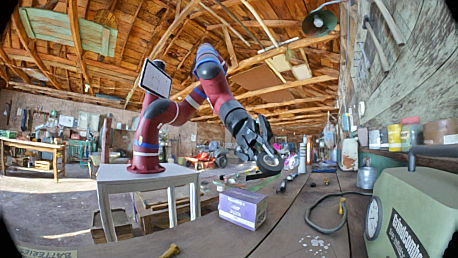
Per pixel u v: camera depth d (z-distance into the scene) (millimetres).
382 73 398
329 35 1134
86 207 1033
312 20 593
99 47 1268
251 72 2382
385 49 308
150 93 601
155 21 2394
